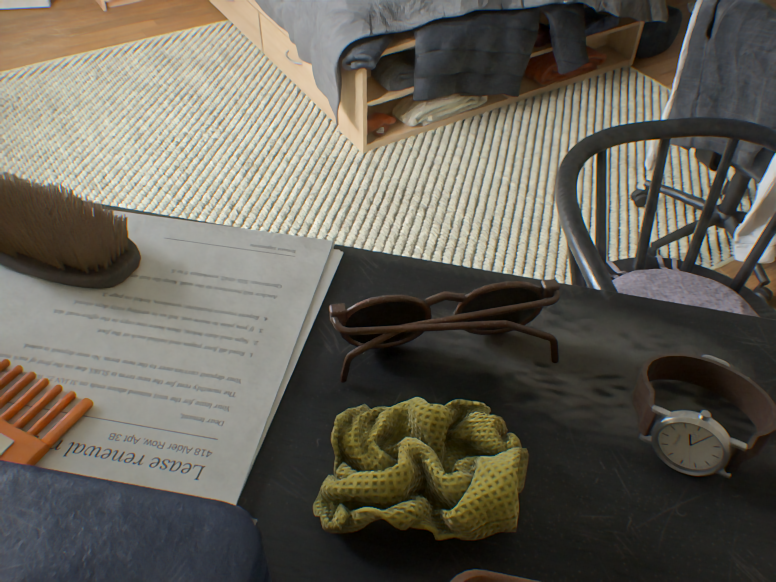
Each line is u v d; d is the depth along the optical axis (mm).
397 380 421
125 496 303
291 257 489
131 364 421
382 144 2748
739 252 2036
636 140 1411
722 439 353
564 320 457
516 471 332
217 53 3271
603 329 452
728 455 356
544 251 2329
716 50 1801
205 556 285
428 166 2660
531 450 388
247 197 2523
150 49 3302
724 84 1812
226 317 448
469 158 2710
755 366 432
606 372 427
